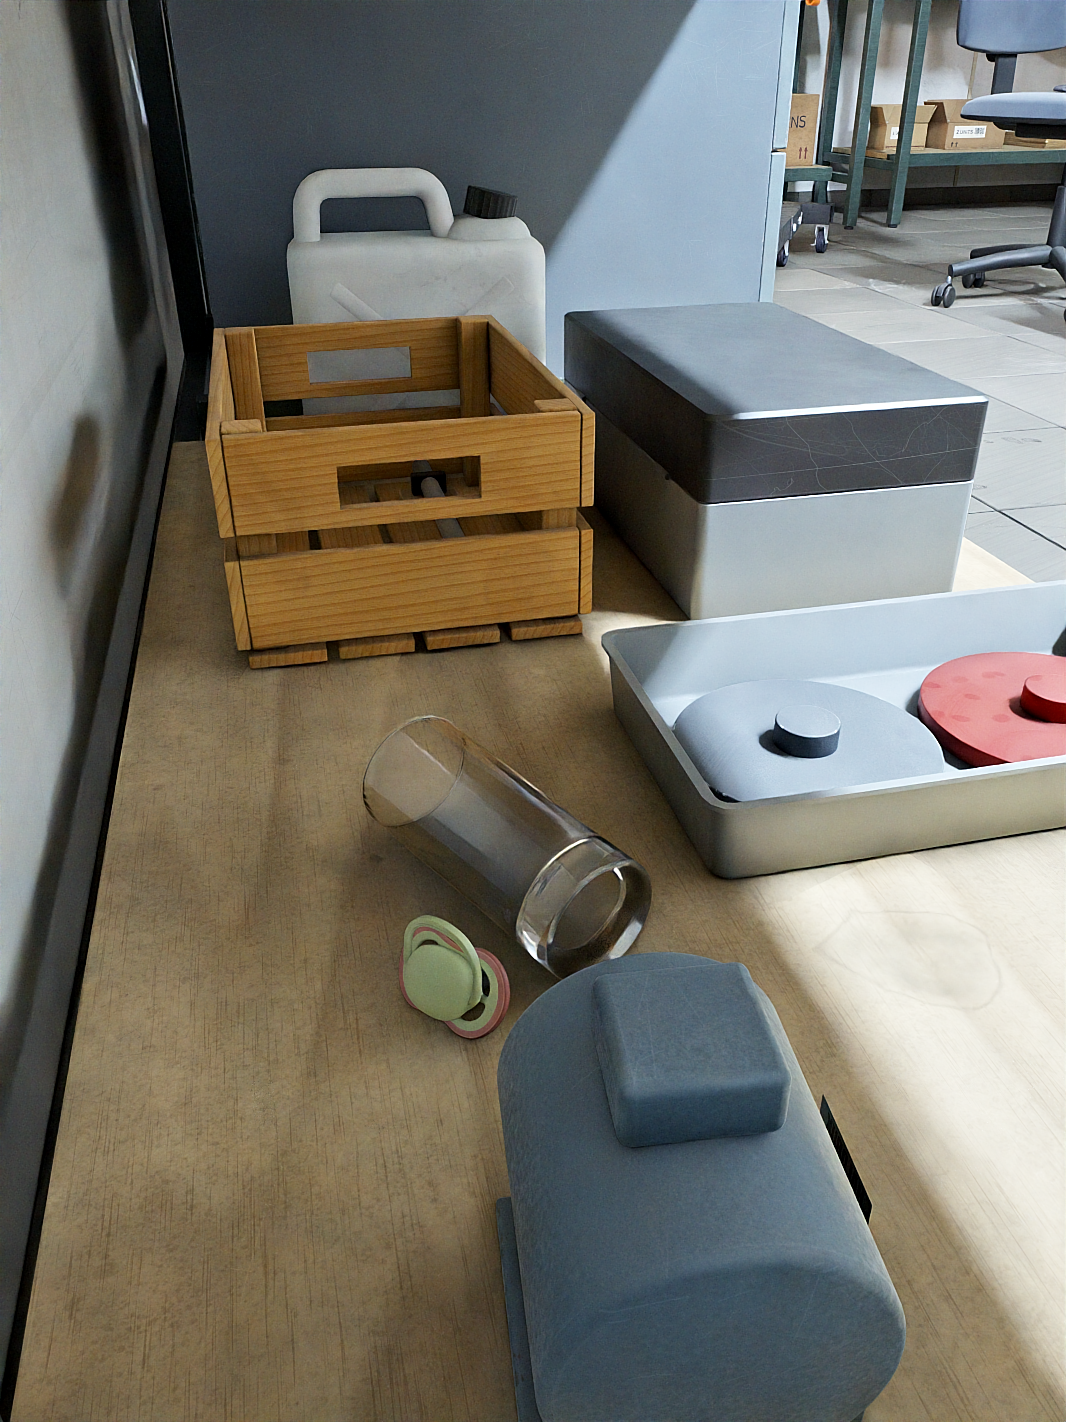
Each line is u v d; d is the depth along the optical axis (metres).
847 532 0.794
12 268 0.716
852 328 2.593
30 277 0.769
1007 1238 0.381
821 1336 0.273
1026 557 1.378
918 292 3.001
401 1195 0.397
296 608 0.726
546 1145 0.309
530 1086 0.330
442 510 0.717
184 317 1.657
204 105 1.083
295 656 0.743
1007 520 1.491
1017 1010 0.473
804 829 0.539
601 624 0.805
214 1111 0.430
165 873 0.558
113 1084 0.442
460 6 1.092
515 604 0.761
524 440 0.707
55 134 0.944
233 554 0.712
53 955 0.609
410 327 0.977
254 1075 0.445
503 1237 0.372
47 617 0.694
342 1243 0.381
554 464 0.719
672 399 0.786
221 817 0.600
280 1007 0.478
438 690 0.721
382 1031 0.465
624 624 0.805
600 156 1.187
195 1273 0.372
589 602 0.774
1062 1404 0.334
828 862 0.556
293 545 0.910
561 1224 0.287
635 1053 0.286
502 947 0.509
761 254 1.277
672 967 0.343
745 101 1.194
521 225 1.048
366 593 0.732
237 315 1.181
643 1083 0.278
